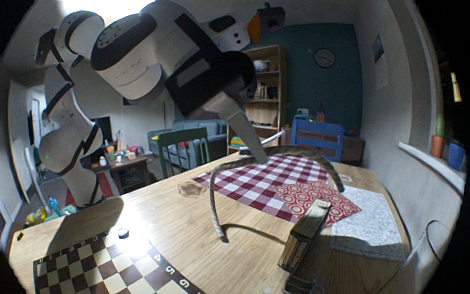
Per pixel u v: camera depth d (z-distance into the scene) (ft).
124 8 2.595
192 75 0.372
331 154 3.982
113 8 2.318
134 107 9.241
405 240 0.318
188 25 0.396
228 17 0.398
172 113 11.464
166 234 0.798
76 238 0.530
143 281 0.431
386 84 1.536
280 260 0.559
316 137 4.228
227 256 0.666
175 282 0.467
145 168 5.498
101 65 0.388
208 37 0.413
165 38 0.443
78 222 0.674
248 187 1.413
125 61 0.436
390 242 0.399
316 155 0.511
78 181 0.874
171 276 0.496
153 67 0.629
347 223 0.744
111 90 7.518
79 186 0.888
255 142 0.533
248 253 0.681
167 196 1.234
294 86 5.367
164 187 1.387
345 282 0.348
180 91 0.393
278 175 1.661
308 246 0.440
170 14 0.426
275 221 0.926
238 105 0.491
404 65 0.689
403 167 1.009
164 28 0.439
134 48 0.421
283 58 4.888
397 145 1.265
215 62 0.348
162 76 0.784
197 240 0.775
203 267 0.591
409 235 0.451
